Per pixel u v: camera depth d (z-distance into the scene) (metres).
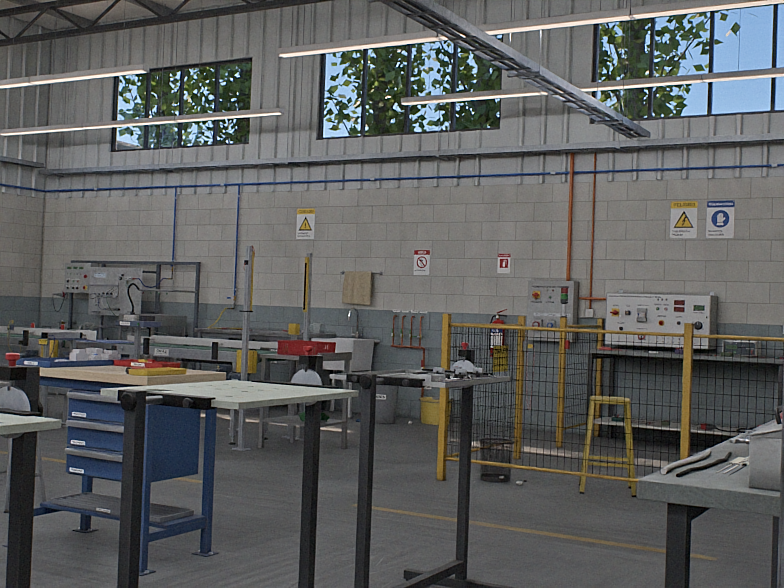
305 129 12.346
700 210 9.993
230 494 6.531
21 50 14.125
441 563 4.952
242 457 8.115
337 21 12.172
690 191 10.047
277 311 12.457
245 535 5.394
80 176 14.196
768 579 4.877
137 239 13.630
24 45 14.151
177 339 9.276
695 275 9.995
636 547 5.451
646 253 10.241
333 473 7.502
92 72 9.620
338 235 12.059
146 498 4.578
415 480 7.328
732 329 9.805
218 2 12.933
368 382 3.720
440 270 11.377
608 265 10.430
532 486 7.257
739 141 9.644
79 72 9.705
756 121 9.762
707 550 5.444
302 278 12.292
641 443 9.975
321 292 12.150
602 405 10.410
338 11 12.170
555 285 10.535
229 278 12.841
